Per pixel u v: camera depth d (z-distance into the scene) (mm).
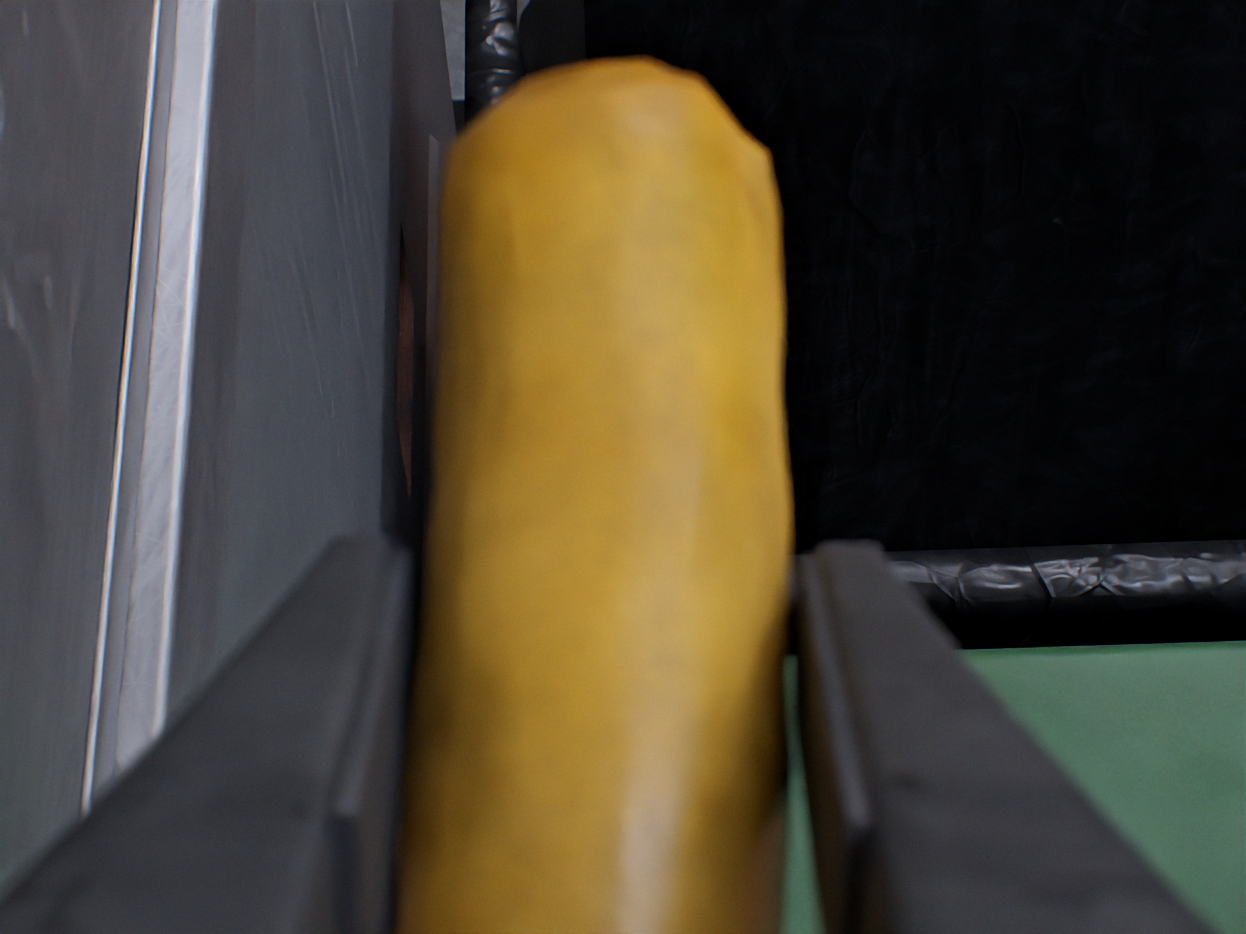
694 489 159
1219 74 1052
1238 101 1064
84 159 470
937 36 1032
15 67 421
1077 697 814
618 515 157
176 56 556
